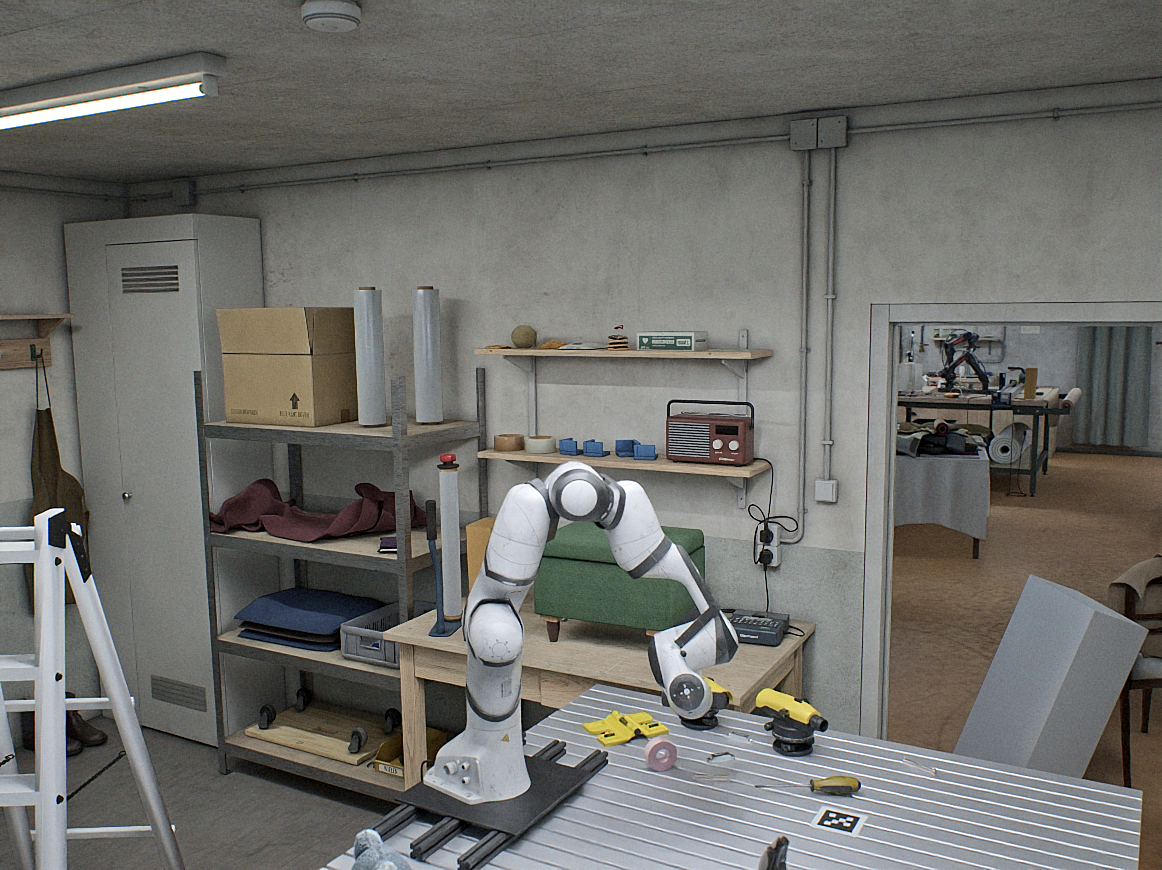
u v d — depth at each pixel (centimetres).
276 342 368.8
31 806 376.0
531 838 194.6
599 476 200.2
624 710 255.6
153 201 452.5
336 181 400.4
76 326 434.4
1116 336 1160.5
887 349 306.2
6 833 356.4
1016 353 1227.9
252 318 371.1
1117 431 1173.1
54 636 243.7
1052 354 1208.7
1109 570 684.2
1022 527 817.2
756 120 316.4
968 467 709.1
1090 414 1191.6
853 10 200.1
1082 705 332.3
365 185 393.7
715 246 328.0
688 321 335.8
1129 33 218.5
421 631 324.2
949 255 293.9
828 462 317.0
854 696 324.1
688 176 329.5
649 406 346.5
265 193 419.4
